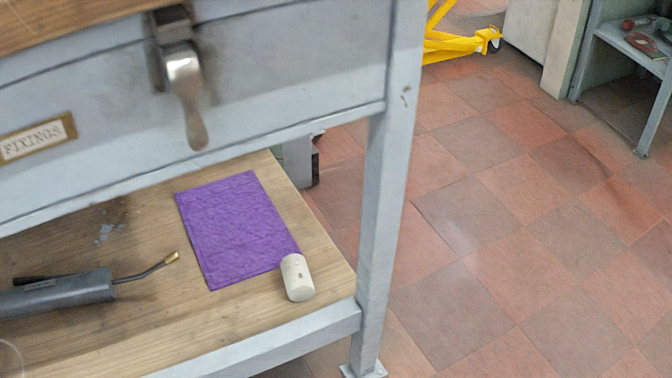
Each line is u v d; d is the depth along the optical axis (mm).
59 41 342
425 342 1056
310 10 438
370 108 548
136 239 972
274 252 953
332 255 954
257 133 496
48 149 390
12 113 353
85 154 413
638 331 1037
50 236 966
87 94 381
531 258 1225
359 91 526
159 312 847
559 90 1753
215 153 485
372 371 997
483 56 2000
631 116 1723
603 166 1497
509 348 1035
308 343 812
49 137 384
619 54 1829
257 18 419
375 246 707
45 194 413
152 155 450
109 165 433
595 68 1791
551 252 1238
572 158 1524
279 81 471
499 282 1173
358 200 1379
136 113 416
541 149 1554
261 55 444
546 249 1246
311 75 484
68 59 354
